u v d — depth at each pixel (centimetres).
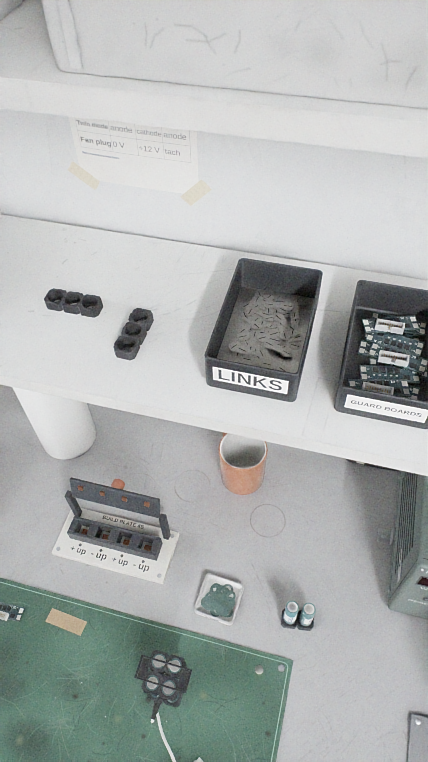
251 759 75.8
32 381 64.5
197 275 74.1
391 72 30.8
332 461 102.4
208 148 67.5
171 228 78.5
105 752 76.8
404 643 83.9
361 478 100.2
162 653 77.7
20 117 71.0
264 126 33.8
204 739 77.3
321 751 76.3
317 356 65.4
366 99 32.3
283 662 82.7
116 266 75.6
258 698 80.0
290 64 31.9
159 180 72.6
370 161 63.5
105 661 83.5
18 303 72.0
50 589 90.2
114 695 80.8
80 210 80.3
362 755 75.9
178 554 93.0
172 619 87.0
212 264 75.3
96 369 65.3
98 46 33.9
